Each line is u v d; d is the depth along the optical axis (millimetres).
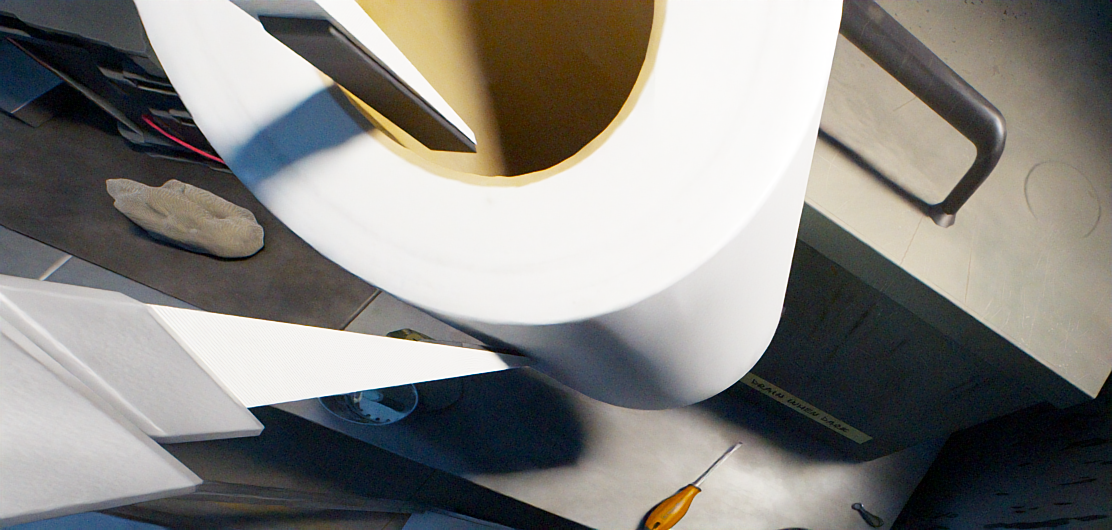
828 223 156
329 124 68
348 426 307
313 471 1013
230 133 70
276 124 69
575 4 81
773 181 69
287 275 294
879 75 159
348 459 1032
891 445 345
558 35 87
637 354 104
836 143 154
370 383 64
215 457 962
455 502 1097
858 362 245
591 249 73
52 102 257
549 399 345
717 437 385
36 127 259
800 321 228
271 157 71
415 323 318
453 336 325
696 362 125
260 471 985
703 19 61
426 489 1078
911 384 246
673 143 66
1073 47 186
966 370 214
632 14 78
